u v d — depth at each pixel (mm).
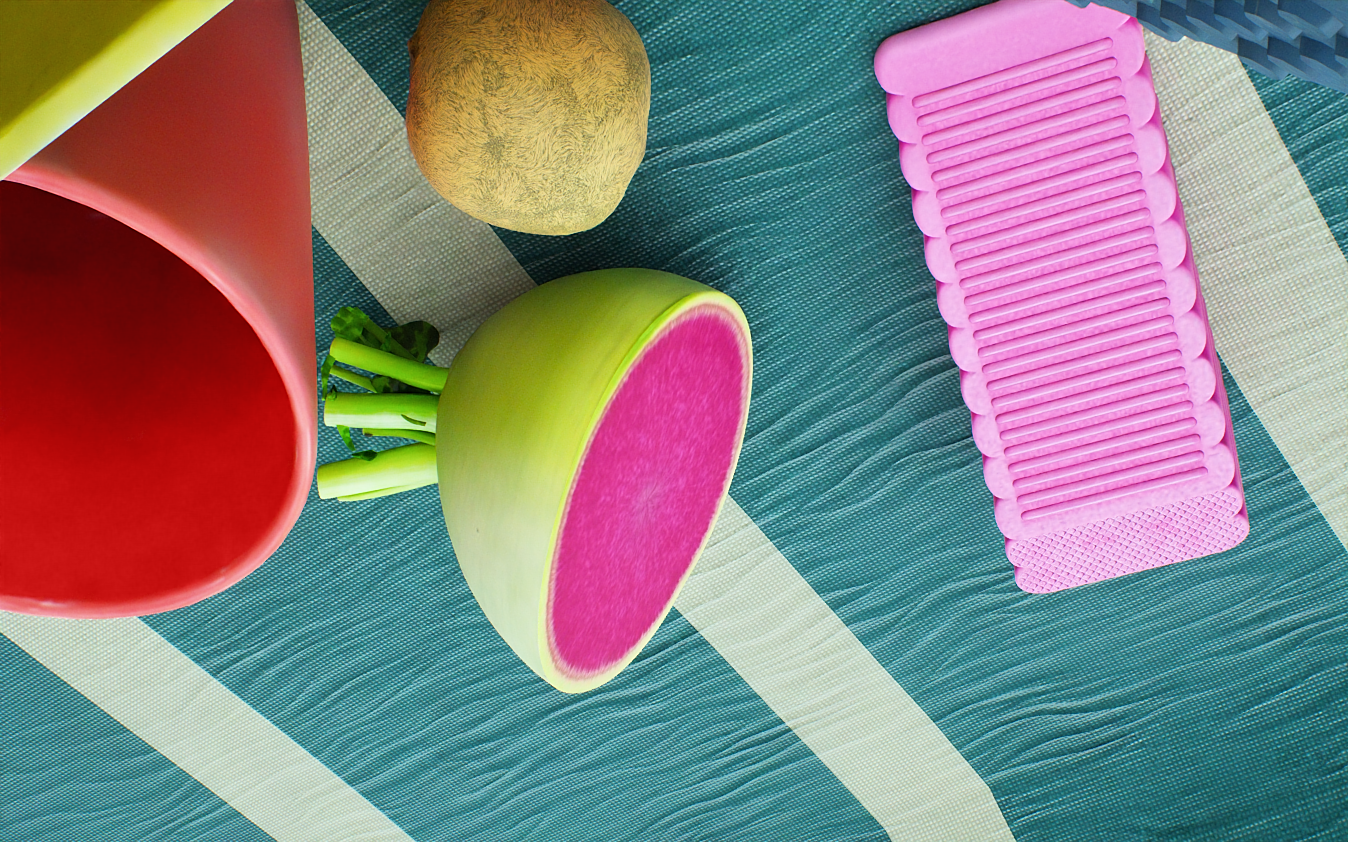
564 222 435
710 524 528
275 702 624
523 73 424
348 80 474
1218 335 523
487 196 431
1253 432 546
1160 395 492
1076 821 642
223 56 404
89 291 467
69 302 465
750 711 625
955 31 459
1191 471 500
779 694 619
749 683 616
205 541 433
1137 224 475
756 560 580
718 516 531
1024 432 500
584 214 435
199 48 399
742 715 626
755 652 607
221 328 456
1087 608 591
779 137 484
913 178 476
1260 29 108
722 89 475
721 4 460
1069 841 646
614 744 636
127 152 370
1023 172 472
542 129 425
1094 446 500
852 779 646
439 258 509
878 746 635
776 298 517
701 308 481
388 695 621
